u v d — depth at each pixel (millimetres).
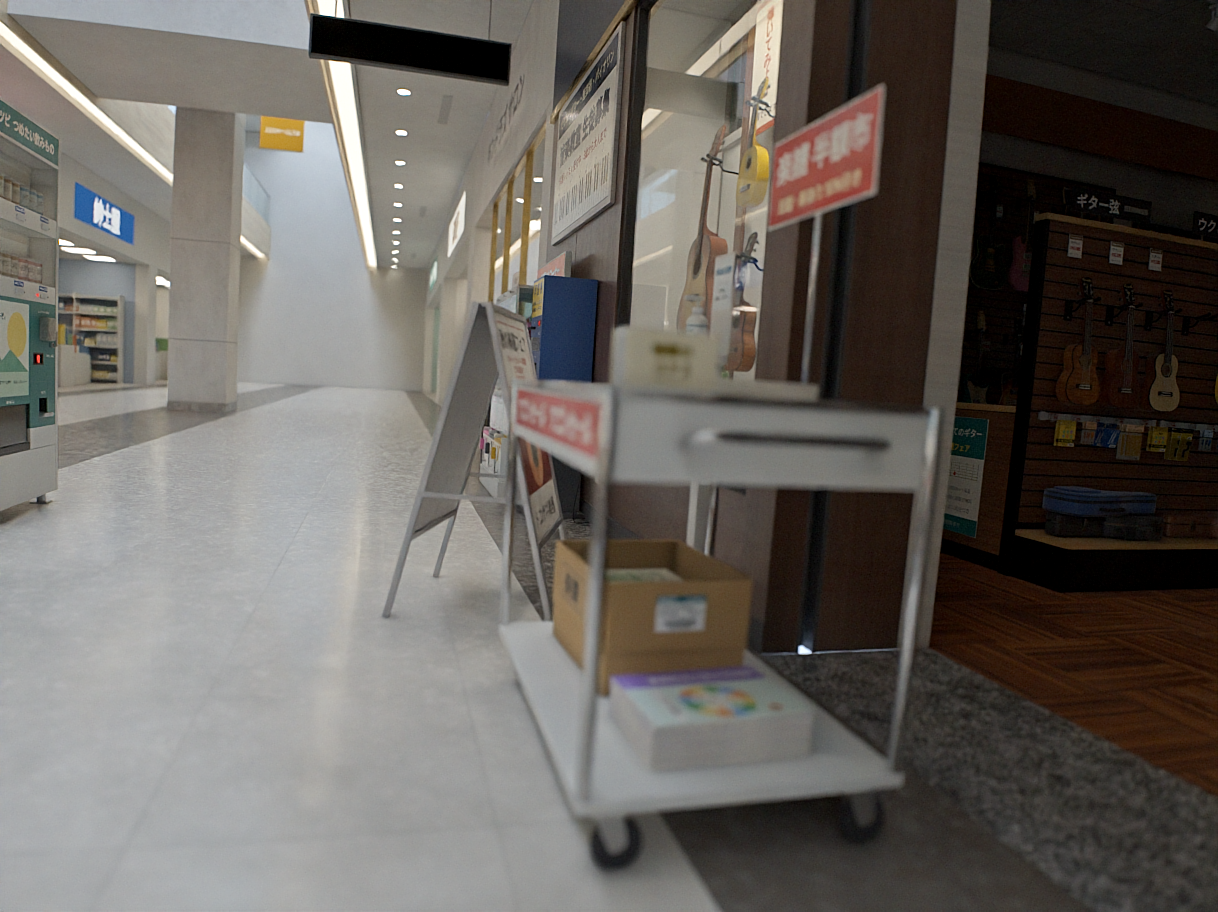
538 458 2751
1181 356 3845
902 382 2407
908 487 1298
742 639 1694
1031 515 3705
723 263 2451
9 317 3381
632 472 1171
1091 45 6026
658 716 1341
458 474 2871
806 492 2364
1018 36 6010
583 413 1289
